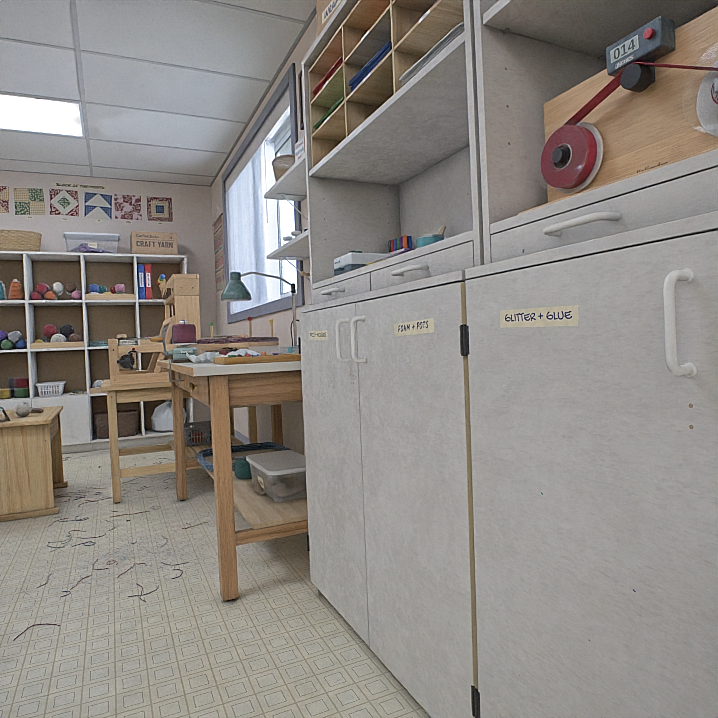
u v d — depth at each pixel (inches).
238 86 120.67
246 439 159.93
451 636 37.37
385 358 44.63
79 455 160.38
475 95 35.15
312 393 61.36
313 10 93.68
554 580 28.16
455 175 58.36
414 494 41.25
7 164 162.10
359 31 55.27
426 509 39.73
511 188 35.10
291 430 118.95
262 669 50.41
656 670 22.77
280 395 67.43
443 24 41.70
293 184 93.97
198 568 74.55
